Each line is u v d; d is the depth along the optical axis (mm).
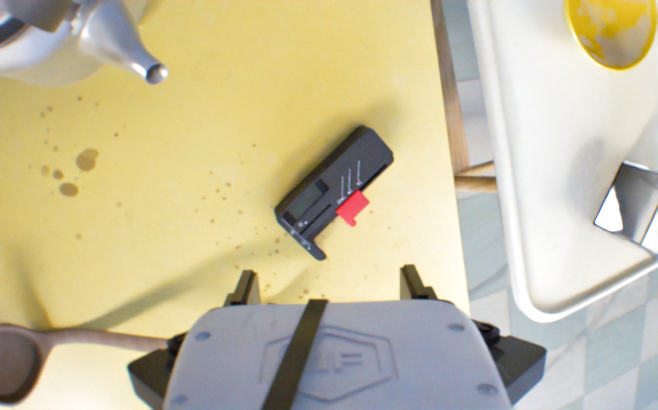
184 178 353
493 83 426
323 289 423
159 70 224
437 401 116
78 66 245
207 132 353
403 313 163
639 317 1762
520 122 458
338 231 416
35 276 308
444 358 137
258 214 385
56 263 316
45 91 284
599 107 492
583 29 453
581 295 543
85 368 342
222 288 385
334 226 414
